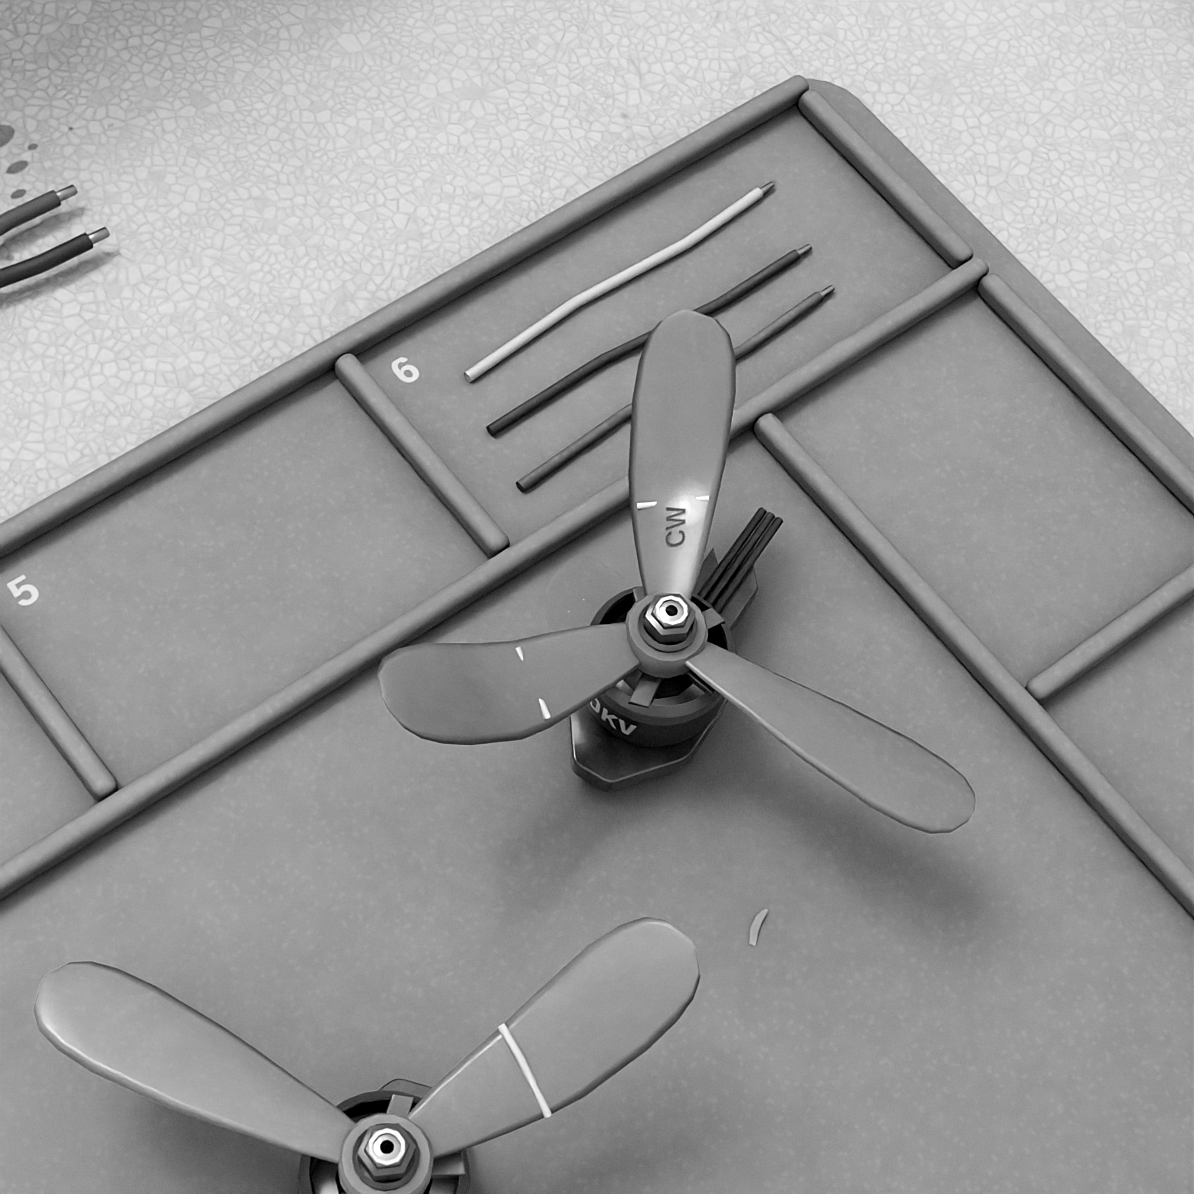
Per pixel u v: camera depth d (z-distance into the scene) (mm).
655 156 526
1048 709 478
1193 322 531
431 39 547
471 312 509
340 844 450
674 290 517
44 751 453
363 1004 436
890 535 494
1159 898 462
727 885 454
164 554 475
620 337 510
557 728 466
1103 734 477
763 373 509
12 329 500
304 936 441
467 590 472
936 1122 436
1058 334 522
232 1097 390
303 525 481
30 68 532
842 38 559
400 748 461
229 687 463
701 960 447
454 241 521
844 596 486
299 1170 395
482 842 453
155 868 444
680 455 452
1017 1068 443
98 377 496
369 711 464
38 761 452
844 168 537
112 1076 389
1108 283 533
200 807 451
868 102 551
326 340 496
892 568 484
